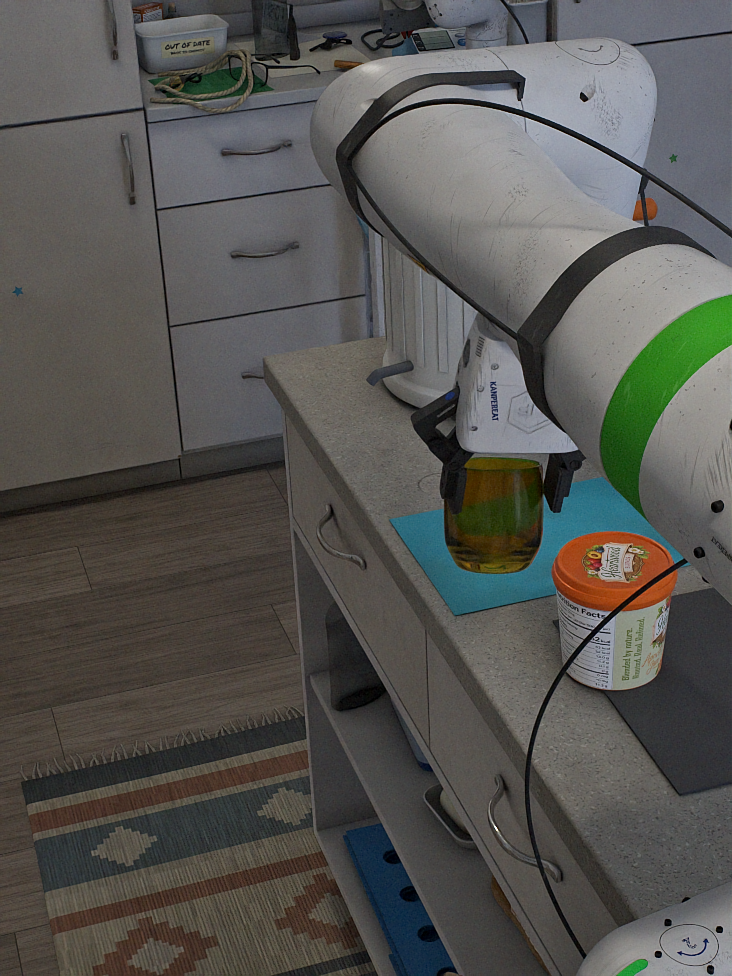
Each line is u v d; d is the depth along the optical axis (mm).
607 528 1822
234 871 2714
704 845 1369
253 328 3741
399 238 943
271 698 3136
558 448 1254
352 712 2395
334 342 3818
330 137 1045
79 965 2546
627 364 798
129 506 3815
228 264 3654
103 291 3594
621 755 1477
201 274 3646
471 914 2025
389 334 2109
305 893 2662
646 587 941
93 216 3514
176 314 3670
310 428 2074
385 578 1920
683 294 804
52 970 2545
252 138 3544
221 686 3178
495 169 943
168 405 3761
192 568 3563
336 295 3767
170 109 3450
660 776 1449
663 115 3816
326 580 2218
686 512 763
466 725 1714
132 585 3513
